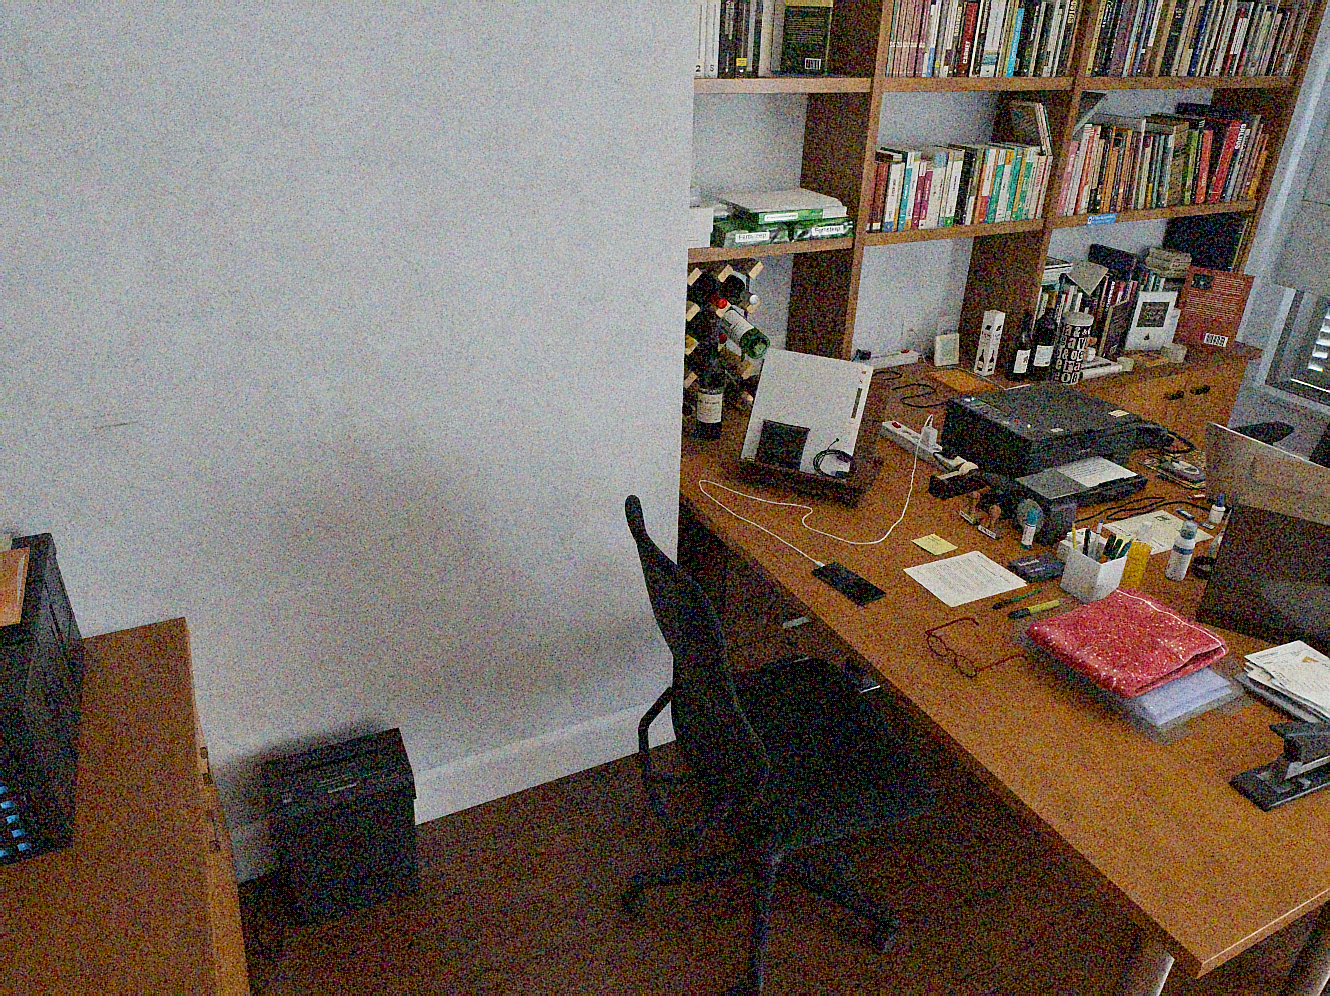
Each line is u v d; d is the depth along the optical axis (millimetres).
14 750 1314
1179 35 2975
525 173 1795
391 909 2126
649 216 1948
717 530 2237
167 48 1462
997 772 1523
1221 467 2284
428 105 1666
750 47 2635
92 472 1673
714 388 2605
